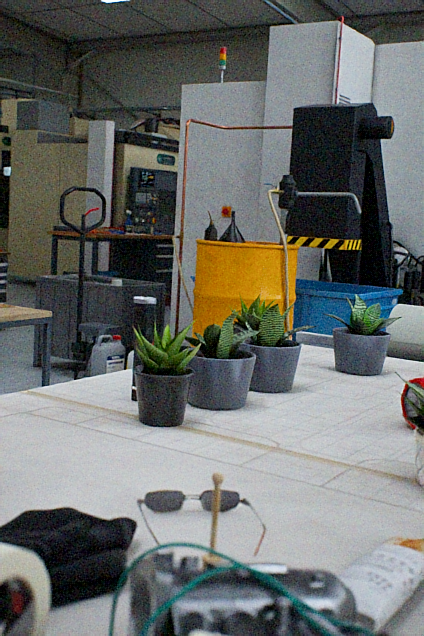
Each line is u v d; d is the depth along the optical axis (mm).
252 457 1204
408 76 6118
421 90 6071
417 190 6137
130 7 13739
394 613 743
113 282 5537
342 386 1770
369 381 1845
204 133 6440
